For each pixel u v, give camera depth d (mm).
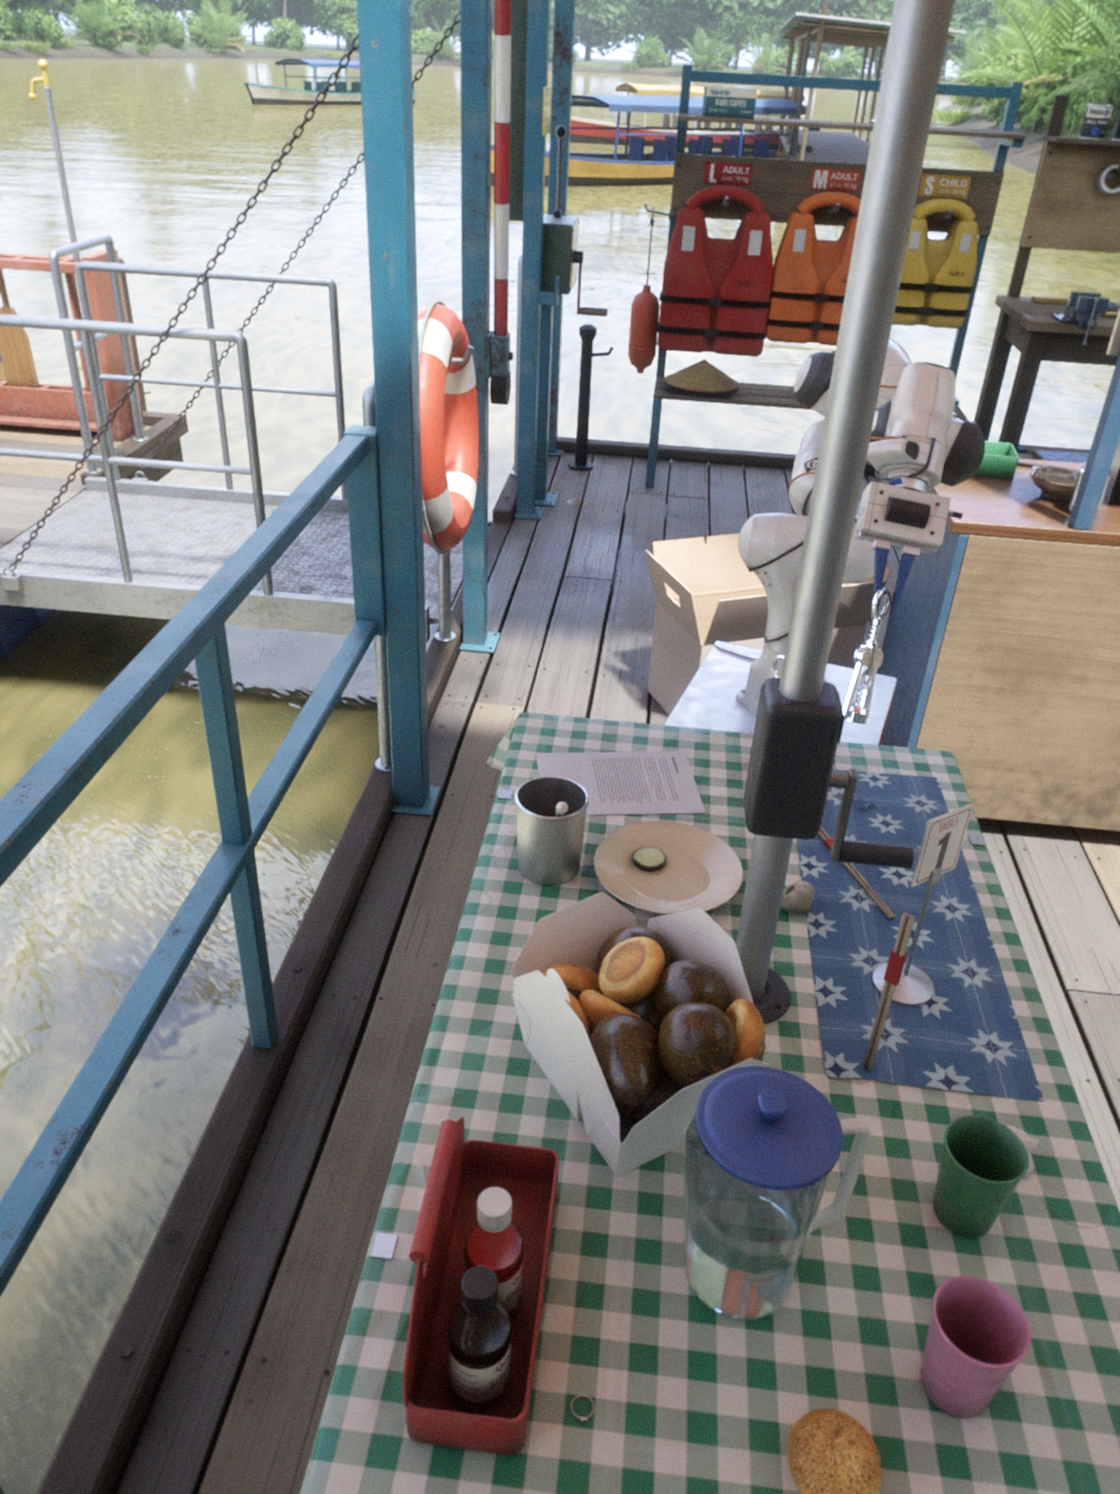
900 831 1604
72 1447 1495
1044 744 2706
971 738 2718
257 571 1767
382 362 2272
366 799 2804
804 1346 956
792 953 1377
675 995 1094
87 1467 1475
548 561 4298
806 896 1414
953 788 1711
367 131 2053
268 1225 1843
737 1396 917
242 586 1709
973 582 2509
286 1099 2064
